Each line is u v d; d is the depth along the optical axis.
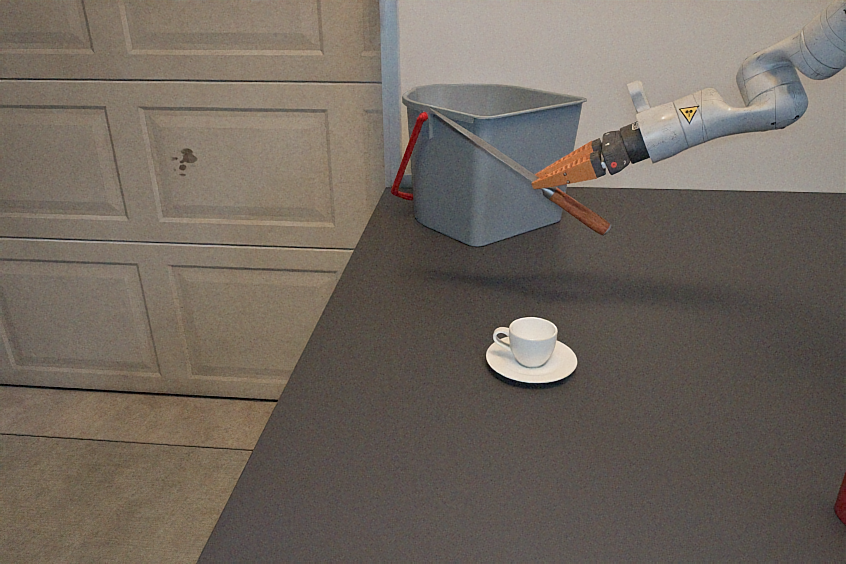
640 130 0.928
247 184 1.835
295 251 1.905
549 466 0.742
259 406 2.135
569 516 0.674
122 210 1.915
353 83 1.692
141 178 1.860
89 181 1.882
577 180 0.957
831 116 1.553
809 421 0.812
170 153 1.821
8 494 1.784
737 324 1.033
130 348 2.115
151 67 1.726
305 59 1.676
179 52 1.704
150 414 2.101
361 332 1.018
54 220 1.945
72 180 1.886
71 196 1.908
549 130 1.304
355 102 1.709
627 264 1.244
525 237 1.372
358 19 1.622
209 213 1.889
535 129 1.277
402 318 1.058
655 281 1.176
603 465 0.743
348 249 1.891
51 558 1.588
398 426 0.808
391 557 0.629
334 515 0.678
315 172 1.801
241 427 2.038
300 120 1.748
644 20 1.505
